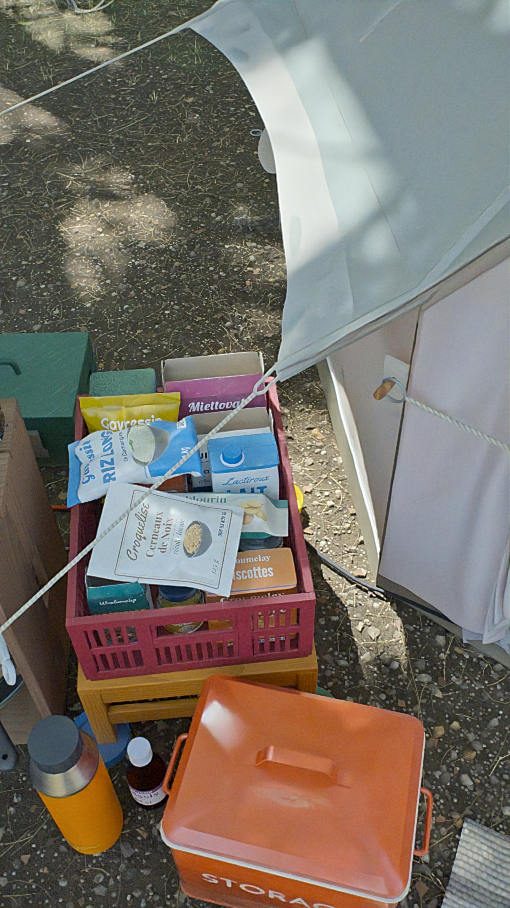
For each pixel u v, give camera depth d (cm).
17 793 117.3
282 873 89.1
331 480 155.4
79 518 108.4
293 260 112.2
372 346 125.4
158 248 207.9
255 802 91.0
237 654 107.6
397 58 122.0
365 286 101.3
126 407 113.0
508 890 106.5
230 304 192.2
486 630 116.9
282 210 118.8
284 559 104.7
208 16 172.0
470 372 95.2
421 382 101.5
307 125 129.9
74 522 107.6
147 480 106.0
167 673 109.2
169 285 197.2
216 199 223.3
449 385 97.7
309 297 106.3
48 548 122.6
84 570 109.3
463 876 107.6
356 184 113.6
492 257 86.0
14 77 277.7
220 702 99.4
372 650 131.5
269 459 108.2
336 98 129.2
